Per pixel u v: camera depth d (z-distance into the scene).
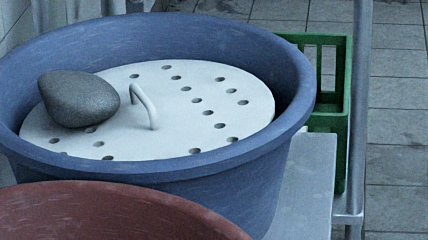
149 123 1.500
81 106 1.456
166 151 1.416
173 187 1.314
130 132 1.480
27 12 2.003
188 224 1.175
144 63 1.704
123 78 1.657
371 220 2.327
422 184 2.463
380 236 2.266
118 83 1.641
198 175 1.283
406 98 2.885
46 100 1.492
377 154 2.602
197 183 1.324
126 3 2.657
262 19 3.433
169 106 1.546
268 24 3.391
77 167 1.272
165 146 1.430
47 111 1.501
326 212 1.592
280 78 1.593
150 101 1.482
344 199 2.027
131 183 1.268
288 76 1.562
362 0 1.770
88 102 1.462
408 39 3.263
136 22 1.713
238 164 1.306
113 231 1.230
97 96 1.479
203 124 1.480
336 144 1.795
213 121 1.485
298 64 1.531
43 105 1.594
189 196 1.332
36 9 1.854
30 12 2.022
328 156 1.752
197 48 1.716
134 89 1.526
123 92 1.608
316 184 1.670
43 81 1.510
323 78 3.014
